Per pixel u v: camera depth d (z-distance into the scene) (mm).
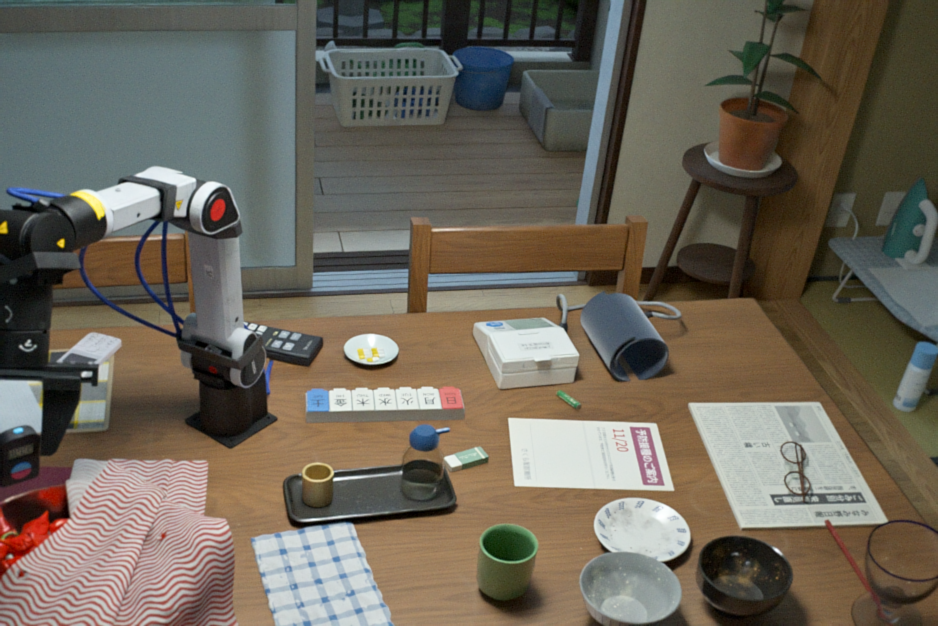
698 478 1528
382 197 3631
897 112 3115
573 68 4611
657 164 3061
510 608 1302
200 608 1200
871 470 1570
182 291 3035
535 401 1648
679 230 2994
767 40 2897
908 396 2819
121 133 2737
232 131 2795
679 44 2854
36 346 1045
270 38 2670
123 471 1352
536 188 3777
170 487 1427
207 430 1519
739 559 1355
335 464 1494
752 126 2700
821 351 3058
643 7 2764
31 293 1034
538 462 1530
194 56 2658
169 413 1556
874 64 3005
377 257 3292
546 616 1296
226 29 2626
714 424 1623
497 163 3920
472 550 1378
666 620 1304
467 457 1511
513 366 1642
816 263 3389
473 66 4186
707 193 3152
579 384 1693
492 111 4319
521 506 1453
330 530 1381
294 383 1638
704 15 2819
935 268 3106
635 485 1505
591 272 3227
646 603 1303
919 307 2914
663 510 1444
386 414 1572
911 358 2789
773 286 3247
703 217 3200
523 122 4251
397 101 4241
